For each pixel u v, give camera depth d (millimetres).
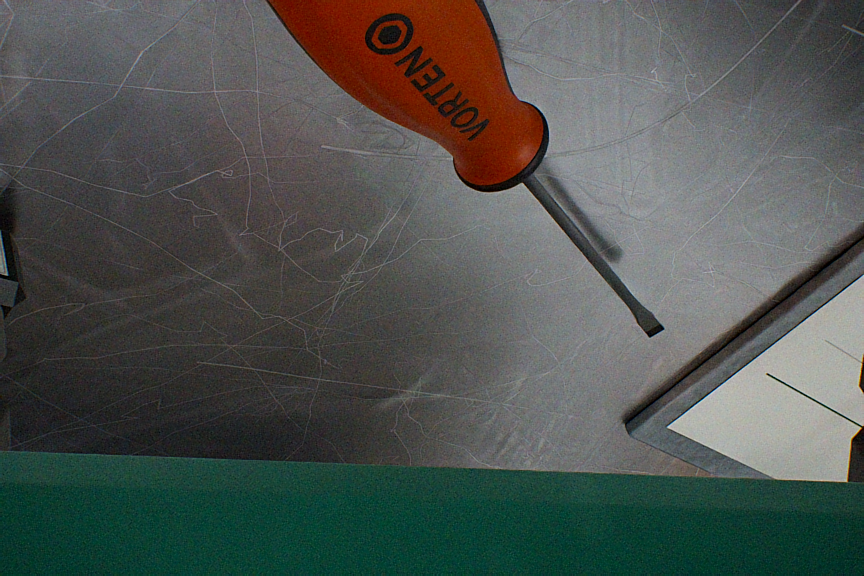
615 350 349
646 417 368
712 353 361
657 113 295
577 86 284
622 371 355
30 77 246
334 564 59
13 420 305
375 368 327
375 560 59
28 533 60
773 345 358
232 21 250
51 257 276
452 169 290
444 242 304
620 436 376
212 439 328
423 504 64
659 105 294
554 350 342
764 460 396
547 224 310
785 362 365
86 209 270
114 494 63
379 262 303
